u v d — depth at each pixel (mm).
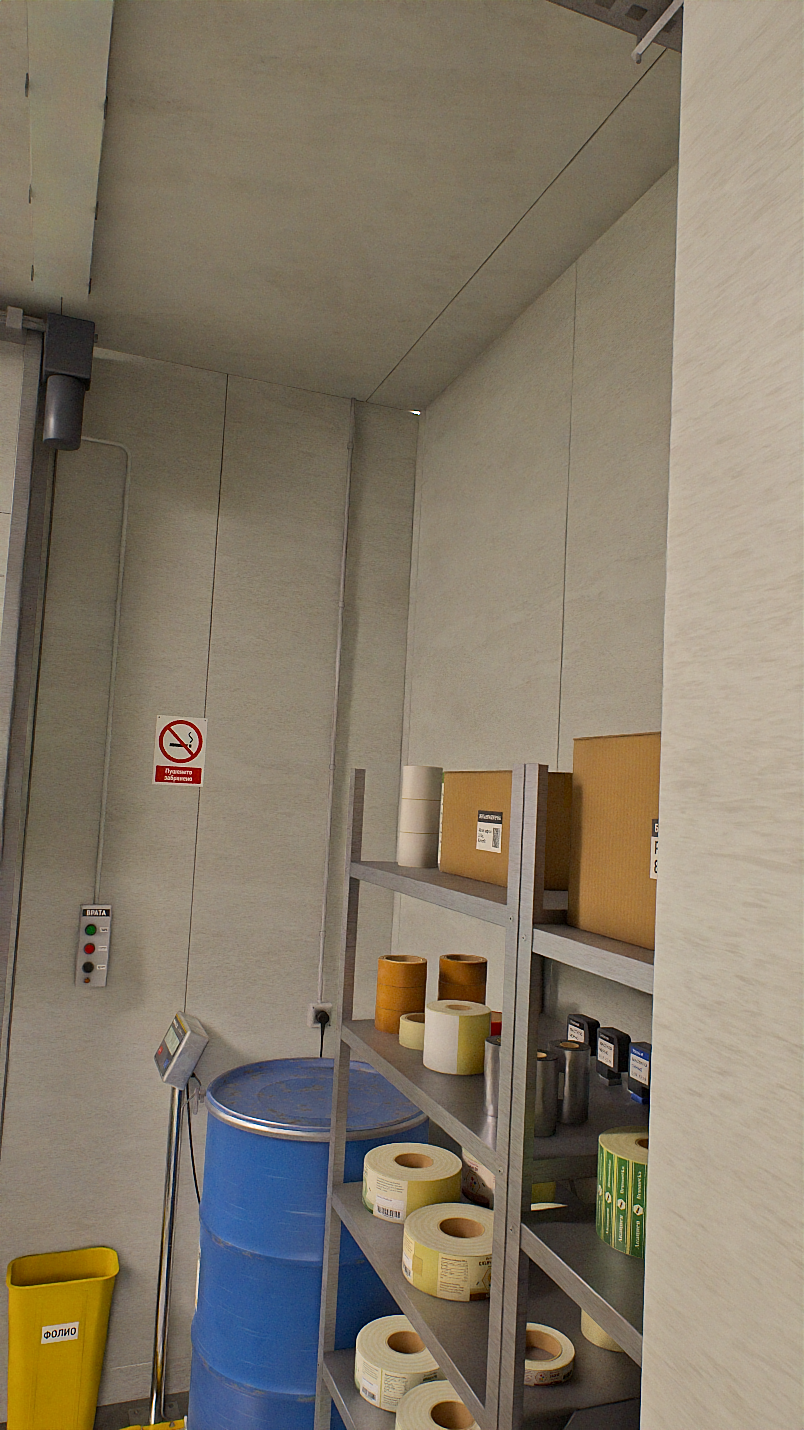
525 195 2105
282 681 3105
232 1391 2159
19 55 1772
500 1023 1861
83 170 2026
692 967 363
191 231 2308
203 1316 2258
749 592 349
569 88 1783
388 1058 1739
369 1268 2183
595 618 2135
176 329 2810
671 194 1979
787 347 340
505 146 1950
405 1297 1560
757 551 347
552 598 2328
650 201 2052
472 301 2565
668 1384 358
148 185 2138
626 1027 1908
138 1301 2846
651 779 1129
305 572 3153
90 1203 2813
